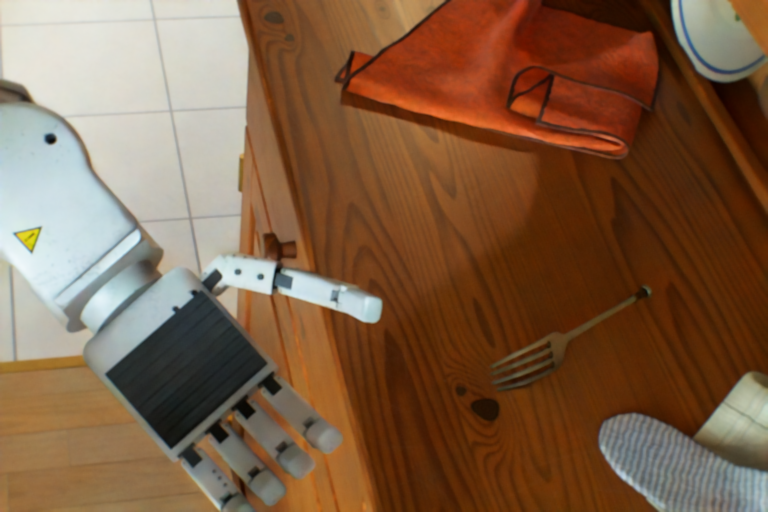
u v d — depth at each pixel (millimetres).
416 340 1100
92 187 797
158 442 815
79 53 2786
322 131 1278
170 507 2022
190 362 818
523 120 1303
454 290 1144
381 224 1194
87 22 2866
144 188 2514
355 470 1122
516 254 1182
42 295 787
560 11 1452
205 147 2612
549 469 1019
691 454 1034
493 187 1243
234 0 2971
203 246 2420
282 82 1325
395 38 1395
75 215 794
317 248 1165
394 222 1197
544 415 1056
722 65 1350
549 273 1169
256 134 1505
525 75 1354
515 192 1241
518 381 1078
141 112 2671
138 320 825
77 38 2822
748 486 1003
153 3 2935
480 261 1172
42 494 2017
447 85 1334
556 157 1282
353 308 780
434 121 1304
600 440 1038
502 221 1211
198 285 834
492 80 1324
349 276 1144
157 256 850
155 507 2019
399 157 1261
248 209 1606
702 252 1206
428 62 1356
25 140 802
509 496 998
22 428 2100
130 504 2019
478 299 1139
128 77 2744
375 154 1261
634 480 1014
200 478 803
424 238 1186
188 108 2692
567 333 1103
